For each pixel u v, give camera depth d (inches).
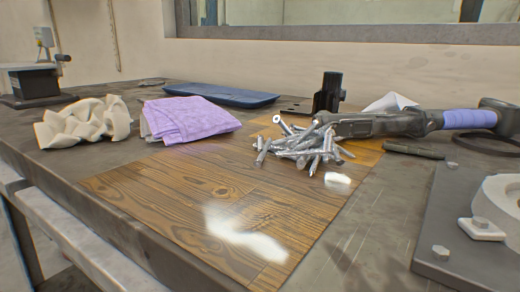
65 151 15.95
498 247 8.39
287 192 11.99
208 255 8.45
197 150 16.26
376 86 27.42
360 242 9.20
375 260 8.46
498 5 151.86
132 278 10.14
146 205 10.89
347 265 8.25
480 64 22.47
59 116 18.37
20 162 16.21
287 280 7.70
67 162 14.58
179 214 10.37
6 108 24.95
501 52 21.56
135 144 17.16
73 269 40.01
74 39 59.71
